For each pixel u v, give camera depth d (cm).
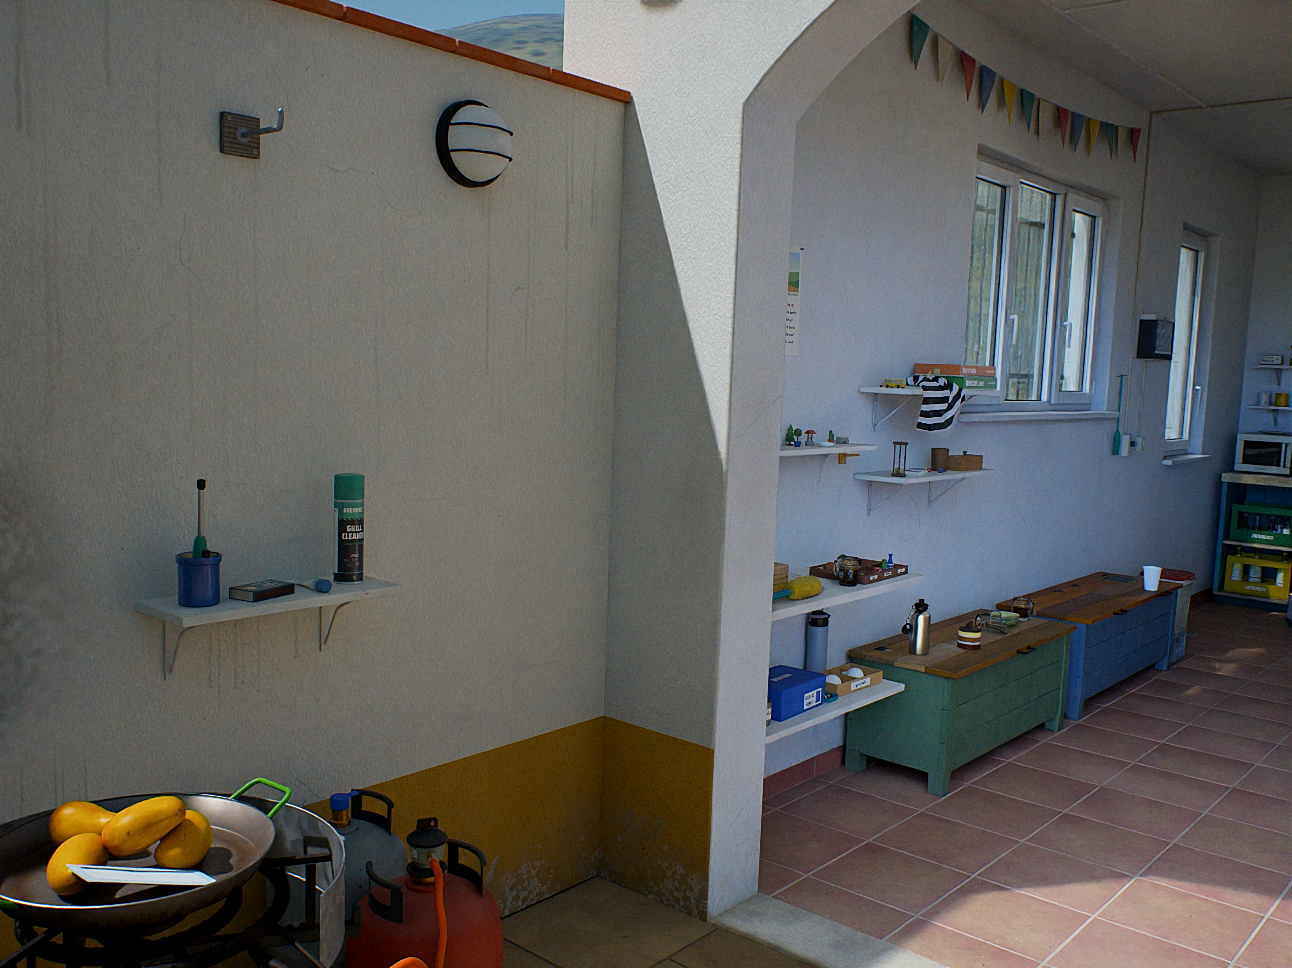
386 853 243.0
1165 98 596.7
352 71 251.0
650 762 324.2
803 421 399.2
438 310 275.1
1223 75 548.0
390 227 262.4
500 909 310.8
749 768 323.1
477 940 214.9
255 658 247.2
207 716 240.1
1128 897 338.1
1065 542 596.1
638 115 313.5
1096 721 510.9
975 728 430.2
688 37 301.0
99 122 211.9
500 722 303.9
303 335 248.3
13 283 203.6
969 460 460.5
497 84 281.9
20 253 204.0
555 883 326.4
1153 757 464.9
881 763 445.6
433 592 282.5
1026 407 562.7
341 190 251.8
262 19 234.0
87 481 216.7
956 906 328.4
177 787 236.6
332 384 255.0
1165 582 604.2
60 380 211.2
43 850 167.0
